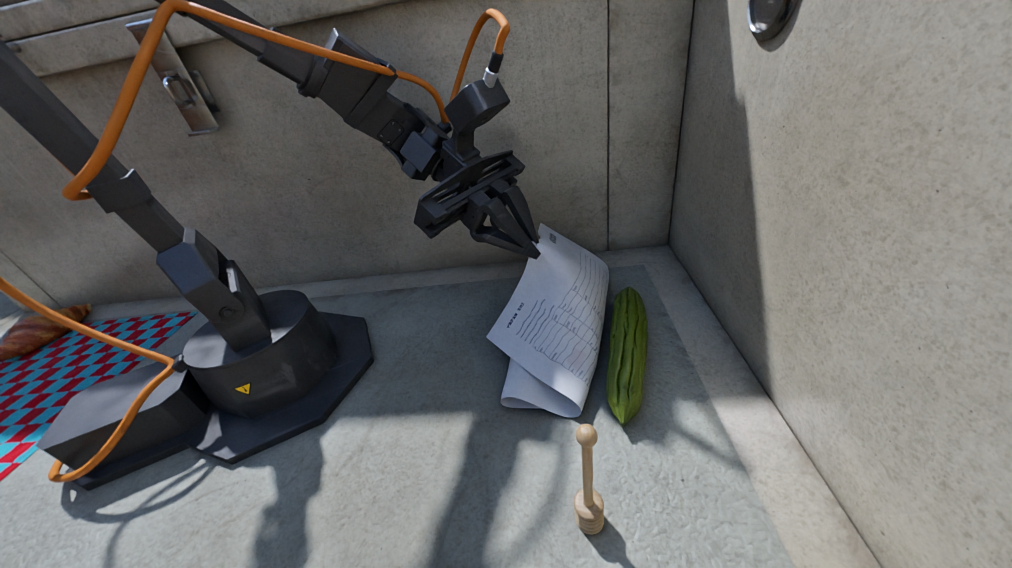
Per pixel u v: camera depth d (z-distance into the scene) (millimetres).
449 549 257
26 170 528
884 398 203
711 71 362
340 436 350
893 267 190
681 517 251
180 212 555
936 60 160
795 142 253
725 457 279
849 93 206
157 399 354
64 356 542
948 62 156
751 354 340
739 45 309
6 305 735
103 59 424
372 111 370
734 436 293
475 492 287
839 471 243
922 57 166
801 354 270
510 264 565
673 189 496
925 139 168
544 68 422
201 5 272
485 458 309
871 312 206
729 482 265
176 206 549
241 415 375
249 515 300
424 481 301
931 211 169
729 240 360
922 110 168
